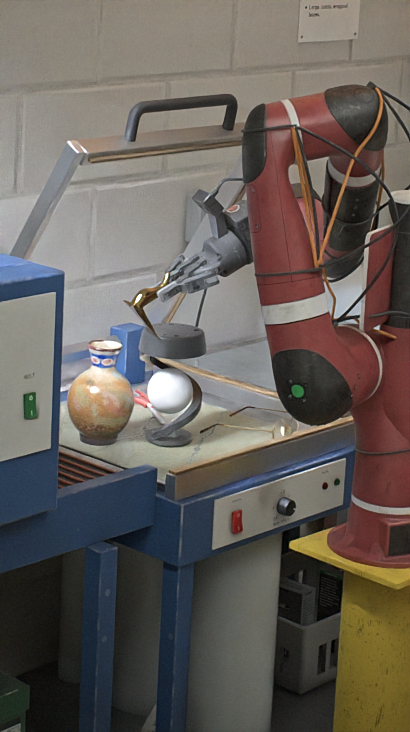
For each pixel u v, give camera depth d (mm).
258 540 3530
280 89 4260
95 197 3880
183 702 3348
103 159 3326
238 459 3359
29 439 2958
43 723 3673
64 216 3823
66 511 3120
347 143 3038
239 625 3554
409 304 3151
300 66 4299
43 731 3640
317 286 3031
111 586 3182
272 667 3635
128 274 3993
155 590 3678
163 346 3429
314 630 3842
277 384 3063
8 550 3034
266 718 3641
